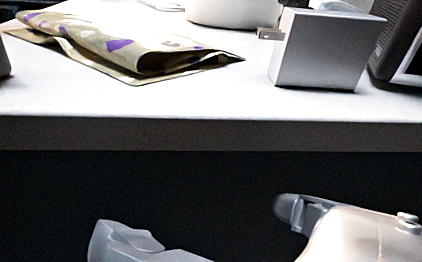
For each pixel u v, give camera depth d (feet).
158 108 0.542
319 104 0.619
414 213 0.926
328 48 0.639
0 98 0.529
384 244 0.252
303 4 1.060
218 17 1.283
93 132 0.533
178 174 0.713
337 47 0.638
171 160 0.681
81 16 1.007
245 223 0.872
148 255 0.308
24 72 0.653
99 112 0.515
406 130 0.604
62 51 0.818
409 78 0.699
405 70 0.690
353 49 0.641
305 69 0.670
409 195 0.860
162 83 0.658
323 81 0.690
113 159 0.662
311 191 0.804
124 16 1.417
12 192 0.699
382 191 0.835
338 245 0.255
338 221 0.304
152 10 1.673
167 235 0.874
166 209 0.795
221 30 1.288
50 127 0.518
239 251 0.973
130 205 0.770
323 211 0.466
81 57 0.761
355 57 0.653
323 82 0.691
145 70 0.690
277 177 0.754
